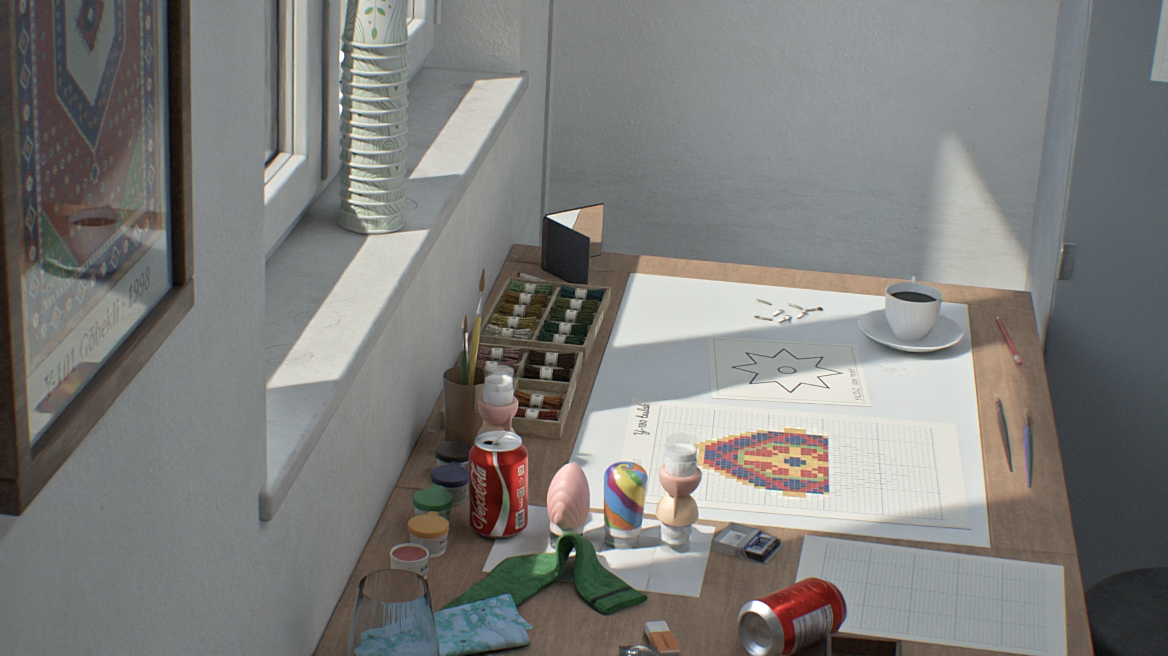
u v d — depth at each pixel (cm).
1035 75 346.4
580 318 294.2
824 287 315.4
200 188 159.3
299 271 236.2
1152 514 325.0
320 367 211.6
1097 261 311.7
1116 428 320.7
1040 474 258.3
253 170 173.9
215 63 159.9
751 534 237.7
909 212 358.0
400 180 248.6
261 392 183.3
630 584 228.2
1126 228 309.2
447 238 269.2
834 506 247.7
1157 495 323.8
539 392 273.9
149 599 155.6
